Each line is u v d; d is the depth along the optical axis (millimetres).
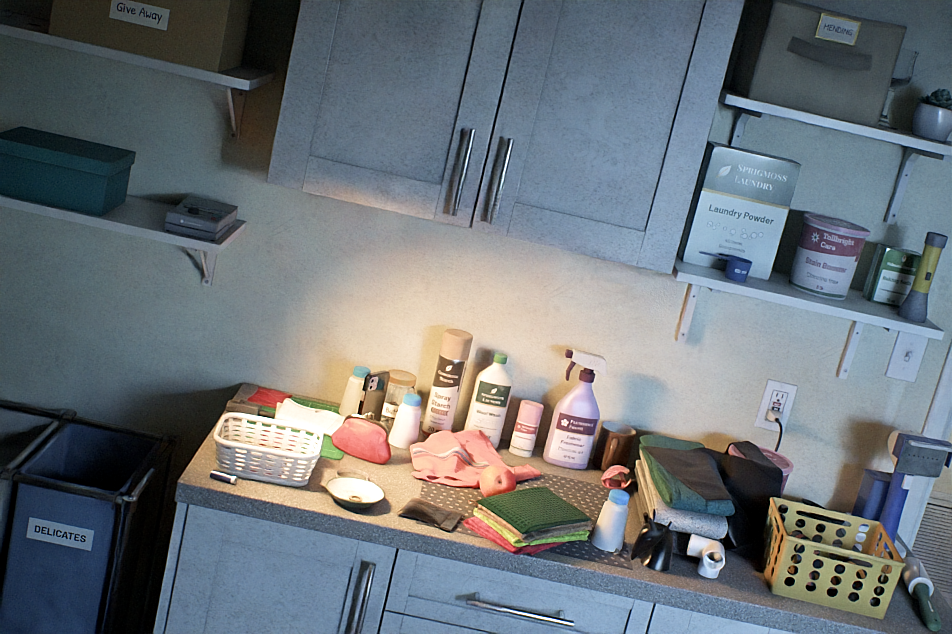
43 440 2709
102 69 2684
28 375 2844
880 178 2730
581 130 2406
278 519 2277
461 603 2366
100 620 2602
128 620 2985
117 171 2530
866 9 2647
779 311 2800
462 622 2367
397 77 2384
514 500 2376
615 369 2834
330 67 2381
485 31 2356
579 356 2721
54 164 2472
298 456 2321
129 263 2783
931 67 2674
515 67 2371
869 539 2539
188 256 2778
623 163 2420
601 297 2795
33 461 2575
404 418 2650
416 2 2352
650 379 2839
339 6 2354
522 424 2760
